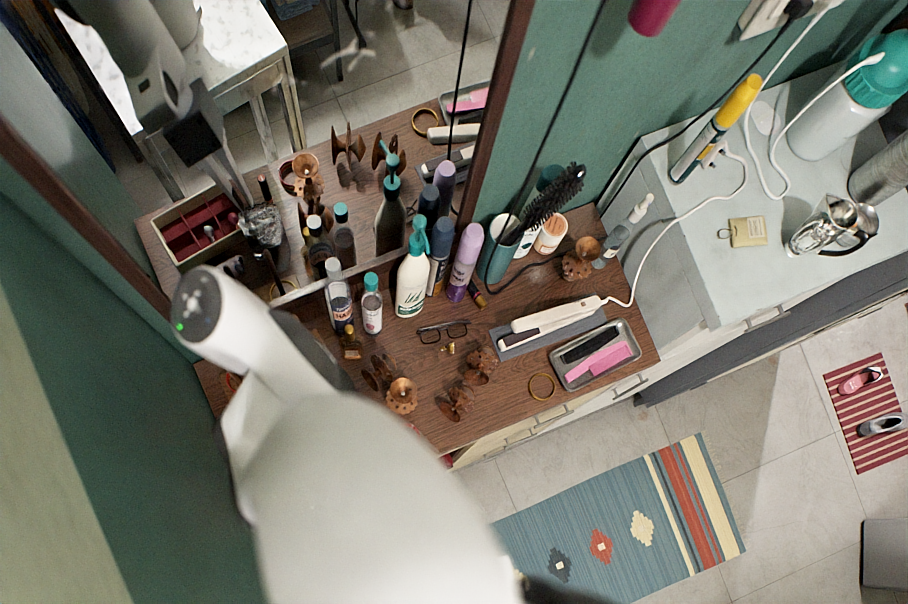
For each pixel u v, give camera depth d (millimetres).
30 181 317
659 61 489
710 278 600
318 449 121
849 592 1498
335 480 107
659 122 596
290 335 302
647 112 566
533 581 151
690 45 483
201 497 516
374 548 88
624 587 1473
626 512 1469
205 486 546
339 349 708
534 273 714
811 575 1494
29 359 295
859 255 605
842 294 753
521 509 1464
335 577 88
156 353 564
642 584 1475
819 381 1483
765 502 1485
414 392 636
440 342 712
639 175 625
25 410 271
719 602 1487
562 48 425
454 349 713
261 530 127
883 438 1486
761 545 1487
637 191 640
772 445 1483
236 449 311
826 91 522
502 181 591
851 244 592
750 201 600
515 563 1463
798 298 735
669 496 1472
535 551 1464
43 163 312
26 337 301
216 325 271
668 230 619
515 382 716
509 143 526
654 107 562
